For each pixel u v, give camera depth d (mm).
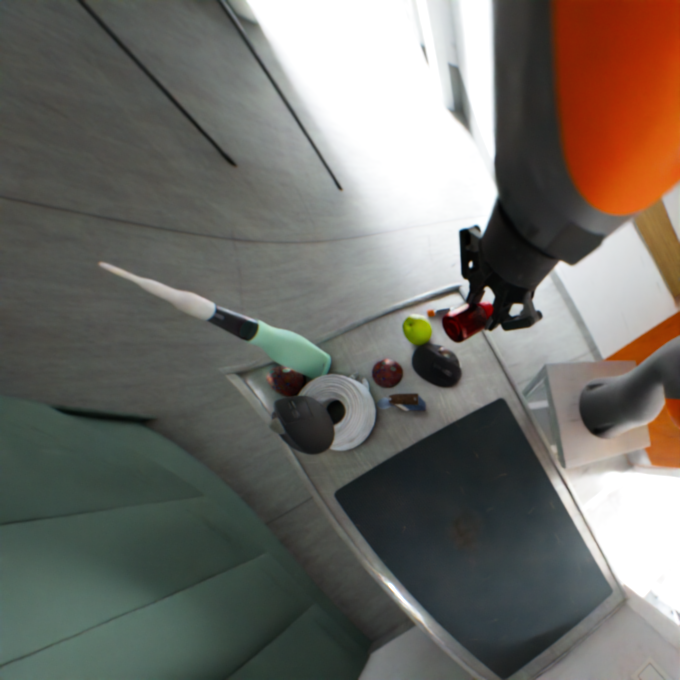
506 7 63
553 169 76
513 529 541
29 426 628
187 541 661
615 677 484
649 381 465
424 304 455
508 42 66
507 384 535
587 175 74
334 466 399
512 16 63
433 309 464
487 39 938
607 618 662
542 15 58
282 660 688
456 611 490
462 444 494
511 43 65
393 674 809
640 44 53
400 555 445
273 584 772
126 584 572
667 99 57
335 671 795
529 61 63
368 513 421
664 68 54
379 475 430
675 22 51
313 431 315
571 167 73
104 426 724
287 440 300
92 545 575
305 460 376
